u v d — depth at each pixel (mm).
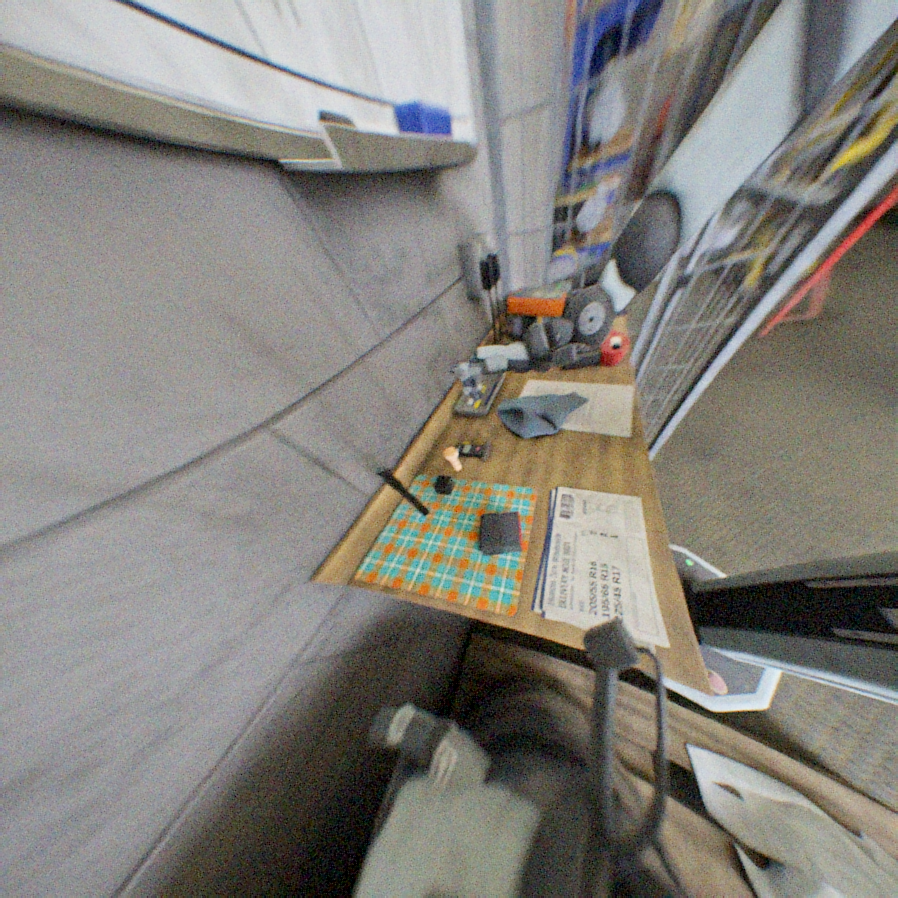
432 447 494
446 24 471
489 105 631
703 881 628
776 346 2135
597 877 90
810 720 835
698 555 1131
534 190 1184
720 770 689
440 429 518
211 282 209
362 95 319
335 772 401
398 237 377
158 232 193
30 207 167
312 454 275
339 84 296
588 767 109
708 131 209
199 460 205
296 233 258
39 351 165
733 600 655
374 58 338
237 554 232
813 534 1155
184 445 199
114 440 179
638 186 5000
